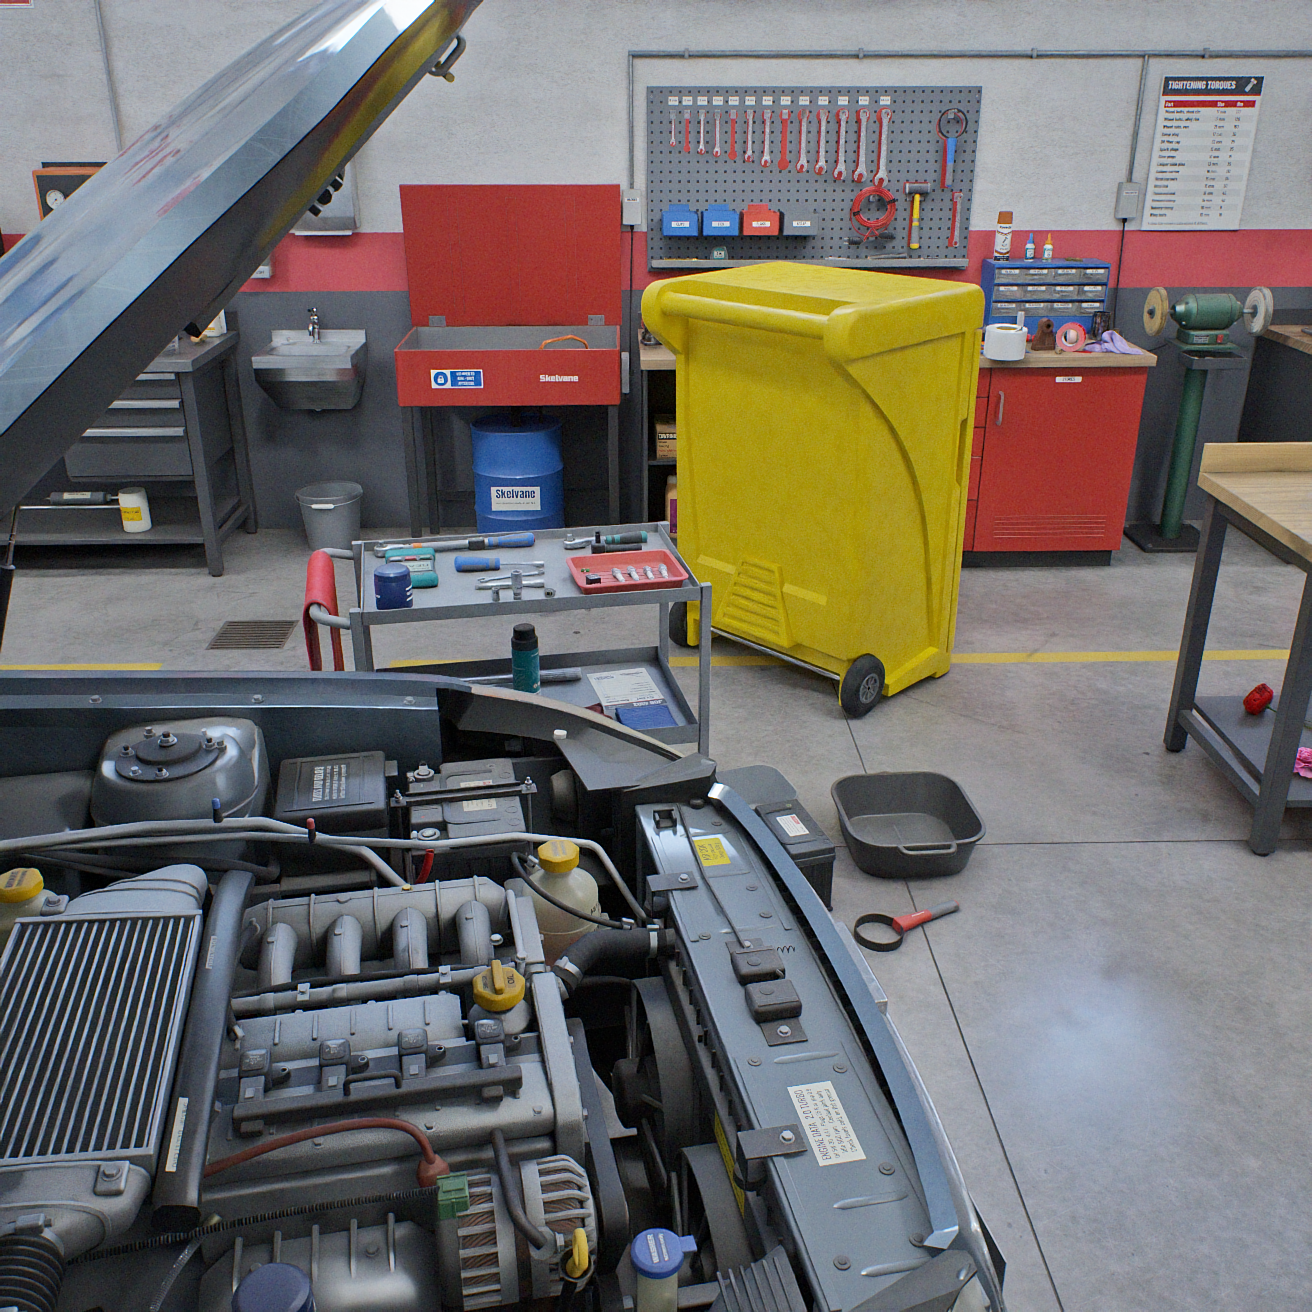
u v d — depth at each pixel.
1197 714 4.110
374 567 2.875
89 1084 1.319
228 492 5.784
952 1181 1.264
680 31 5.077
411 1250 1.364
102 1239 1.197
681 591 2.686
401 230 5.350
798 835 3.090
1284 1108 2.520
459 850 1.907
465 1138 1.392
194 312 0.511
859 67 5.147
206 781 1.866
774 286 3.860
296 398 5.360
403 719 2.114
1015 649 4.588
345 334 5.500
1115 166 5.326
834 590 3.940
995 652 4.564
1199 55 5.143
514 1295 1.301
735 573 4.225
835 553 3.891
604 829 2.058
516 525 5.349
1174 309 5.282
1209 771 3.766
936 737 3.965
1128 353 4.988
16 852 1.756
